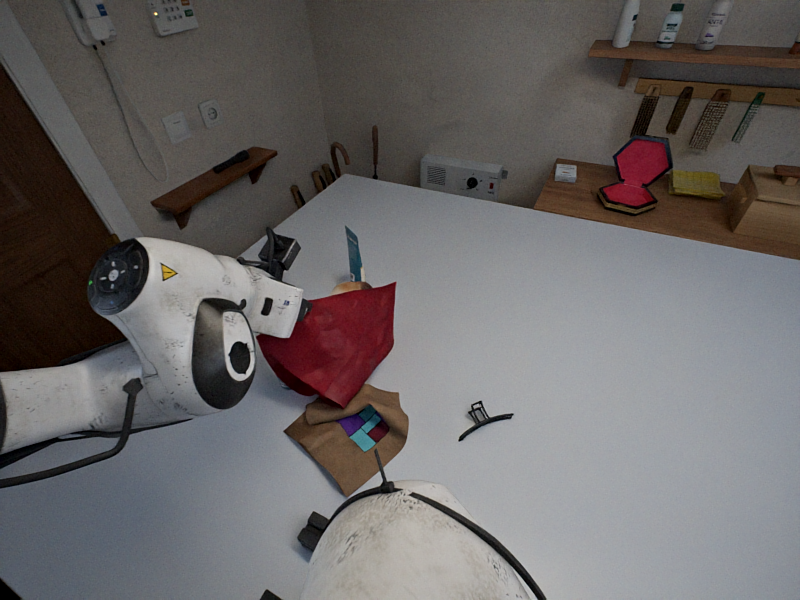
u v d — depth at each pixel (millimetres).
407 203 1286
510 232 1140
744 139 1291
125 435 338
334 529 205
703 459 639
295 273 1038
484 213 1222
